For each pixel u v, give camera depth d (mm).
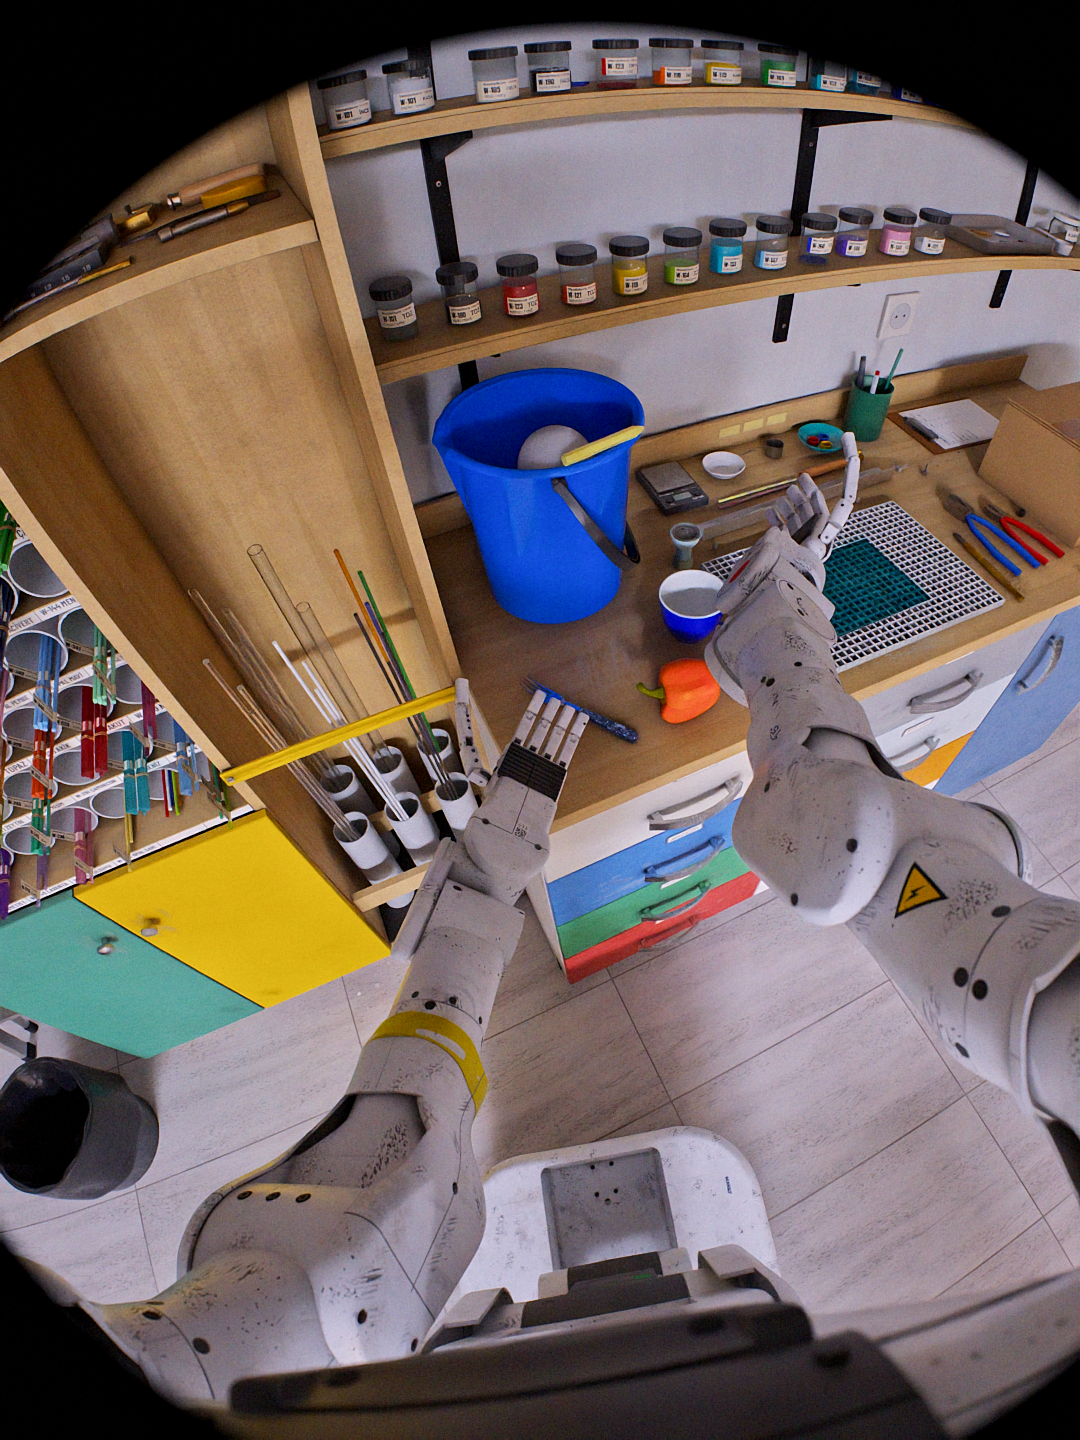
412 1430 80
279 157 571
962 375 1331
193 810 968
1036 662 1223
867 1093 1428
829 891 329
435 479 1057
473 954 520
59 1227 1273
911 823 324
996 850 339
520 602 962
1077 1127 205
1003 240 999
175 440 807
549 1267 967
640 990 1573
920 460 1207
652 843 1060
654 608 999
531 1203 1019
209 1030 1445
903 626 951
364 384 598
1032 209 1061
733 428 1201
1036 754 1904
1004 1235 1249
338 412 883
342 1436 78
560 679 927
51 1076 1248
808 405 1232
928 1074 1442
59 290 450
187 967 1202
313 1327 267
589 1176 1175
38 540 557
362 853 1345
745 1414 74
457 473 834
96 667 682
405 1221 319
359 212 717
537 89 592
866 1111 1407
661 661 940
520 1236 992
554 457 767
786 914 1665
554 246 848
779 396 1218
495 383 878
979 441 1243
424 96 555
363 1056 444
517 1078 1473
